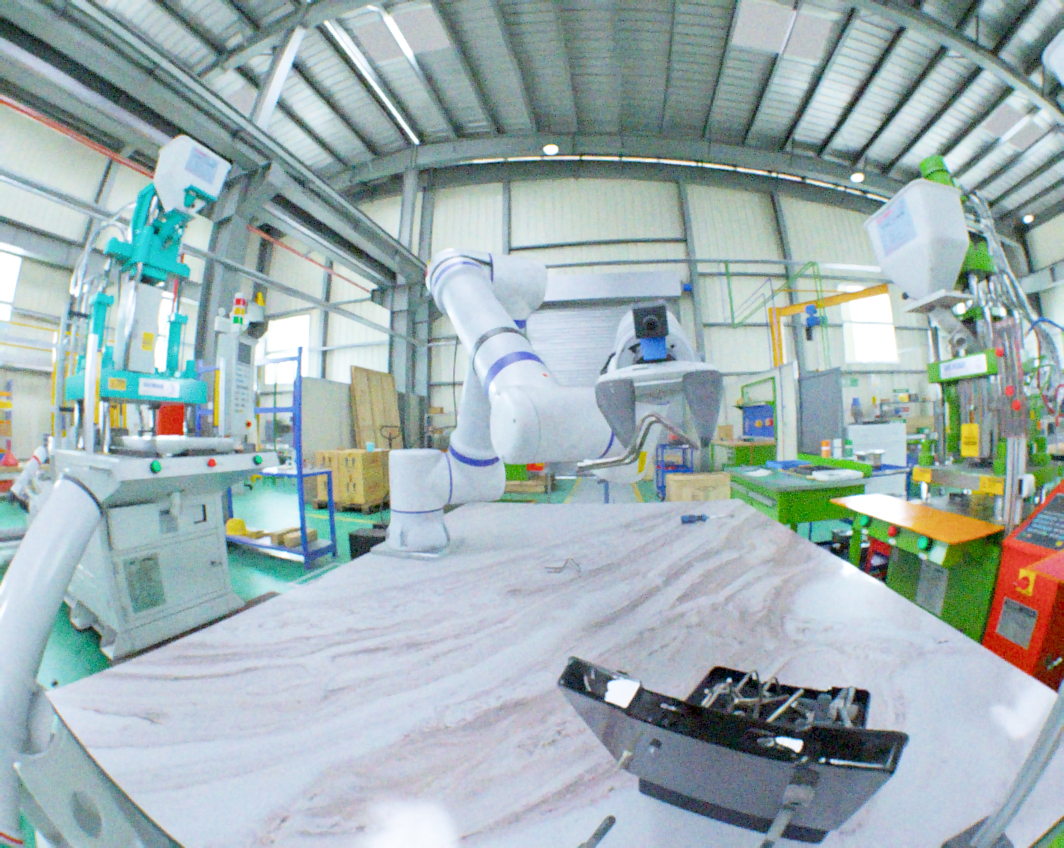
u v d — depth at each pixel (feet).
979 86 11.024
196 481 4.789
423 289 30.027
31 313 12.756
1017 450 2.307
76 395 4.015
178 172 4.676
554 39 19.685
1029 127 10.615
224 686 1.299
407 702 1.491
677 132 27.561
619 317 31.726
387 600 2.639
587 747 1.226
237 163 12.615
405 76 23.088
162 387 5.089
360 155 31.435
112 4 6.869
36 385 14.308
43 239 12.579
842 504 4.769
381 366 34.992
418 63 21.761
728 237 30.729
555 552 3.893
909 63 13.011
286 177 15.323
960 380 3.548
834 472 6.920
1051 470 2.296
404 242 30.567
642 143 27.899
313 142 27.228
